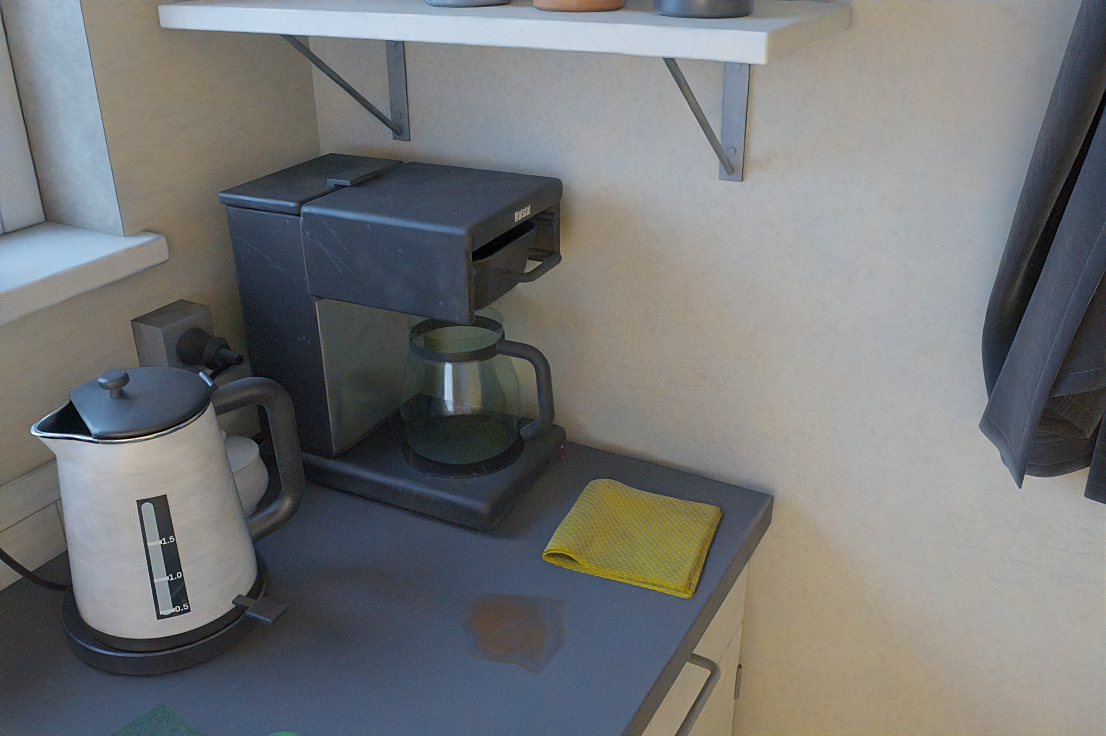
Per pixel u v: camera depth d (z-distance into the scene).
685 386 1.073
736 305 1.005
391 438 1.085
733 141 0.935
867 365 0.960
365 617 0.872
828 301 0.955
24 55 0.948
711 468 1.098
